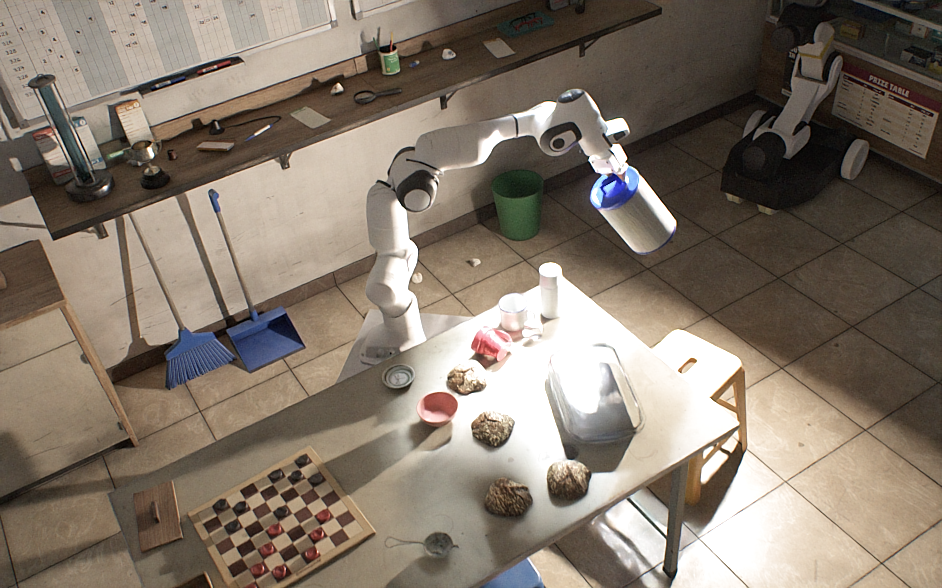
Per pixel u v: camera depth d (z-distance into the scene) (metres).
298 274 3.994
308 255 3.967
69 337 3.067
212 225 3.625
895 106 4.247
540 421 2.424
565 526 2.162
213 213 3.598
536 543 2.133
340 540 2.178
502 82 4.026
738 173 4.202
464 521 2.199
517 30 3.763
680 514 2.638
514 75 4.041
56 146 3.091
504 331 2.709
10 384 3.043
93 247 3.400
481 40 3.727
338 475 2.345
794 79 4.264
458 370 2.543
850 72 4.387
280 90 3.444
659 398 2.448
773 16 4.658
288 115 3.379
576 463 2.273
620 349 2.606
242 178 3.583
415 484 2.299
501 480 2.250
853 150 4.274
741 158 4.332
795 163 4.258
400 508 2.246
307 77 3.476
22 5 2.815
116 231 3.415
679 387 2.472
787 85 4.773
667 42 4.446
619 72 4.381
